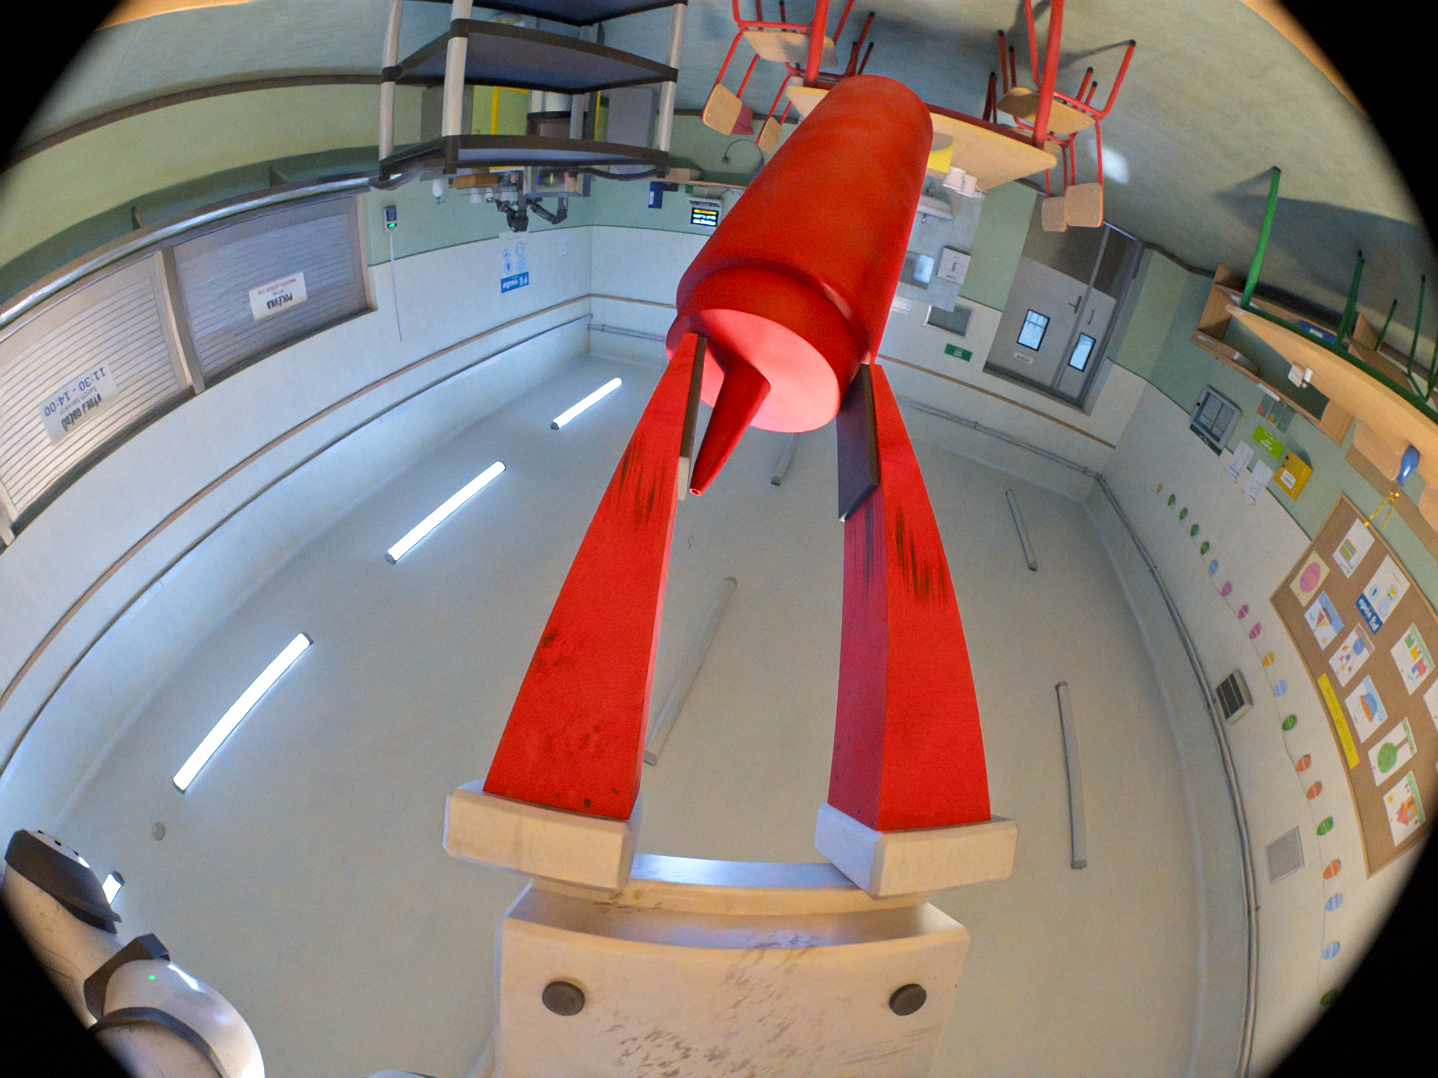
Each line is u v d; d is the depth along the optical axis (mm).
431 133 2142
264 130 1165
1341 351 387
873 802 67
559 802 63
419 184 2413
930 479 4271
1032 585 3219
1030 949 1237
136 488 1295
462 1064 804
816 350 92
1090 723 2225
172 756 1286
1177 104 580
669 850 1670
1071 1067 668
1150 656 2672
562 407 4509
